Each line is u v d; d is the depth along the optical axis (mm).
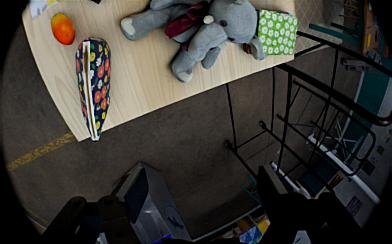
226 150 2063
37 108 935
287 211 66
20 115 866
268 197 94
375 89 3012
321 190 3823
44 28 252
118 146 1423
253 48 335
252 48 349
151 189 1387
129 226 56
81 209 66
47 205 1341
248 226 3588
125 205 84
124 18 312
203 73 497
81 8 278
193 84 501
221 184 2445
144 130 1459
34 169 1103
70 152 1232
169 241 57
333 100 2940
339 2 1588
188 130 1662
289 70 650
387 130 2825
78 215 61
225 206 2980
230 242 56
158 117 1456
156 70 435
